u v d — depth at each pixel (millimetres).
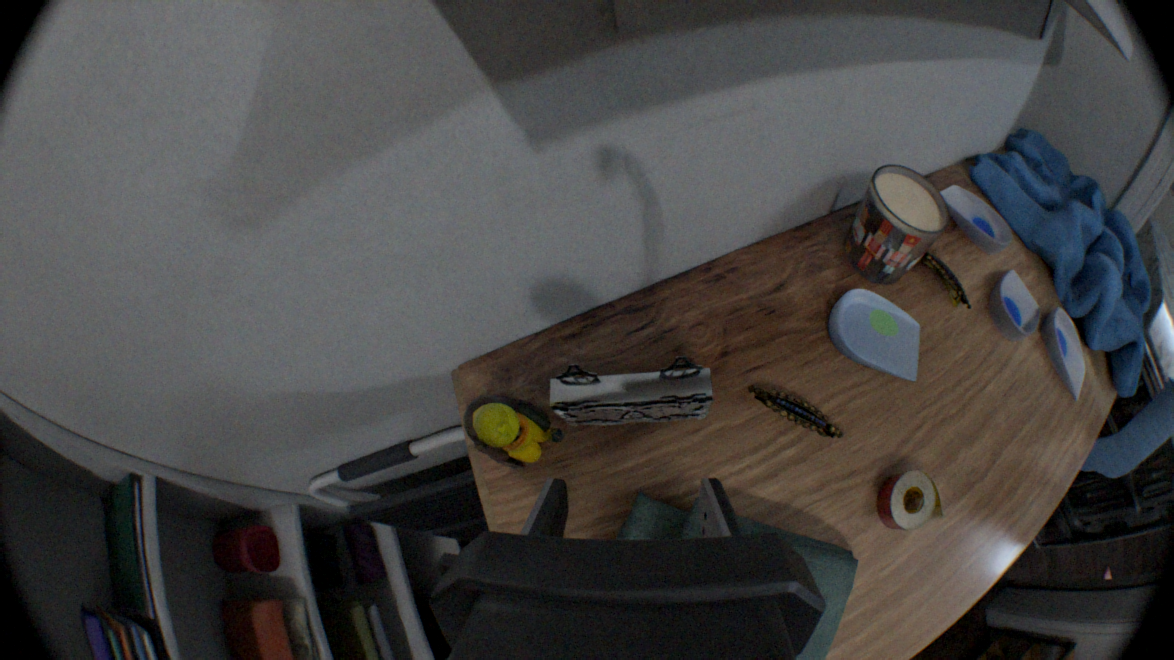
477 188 208
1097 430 153
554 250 280
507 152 194
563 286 323
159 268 139
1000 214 307
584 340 356
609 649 67
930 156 322
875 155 294
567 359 351
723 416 300
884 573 209
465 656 64
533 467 315
